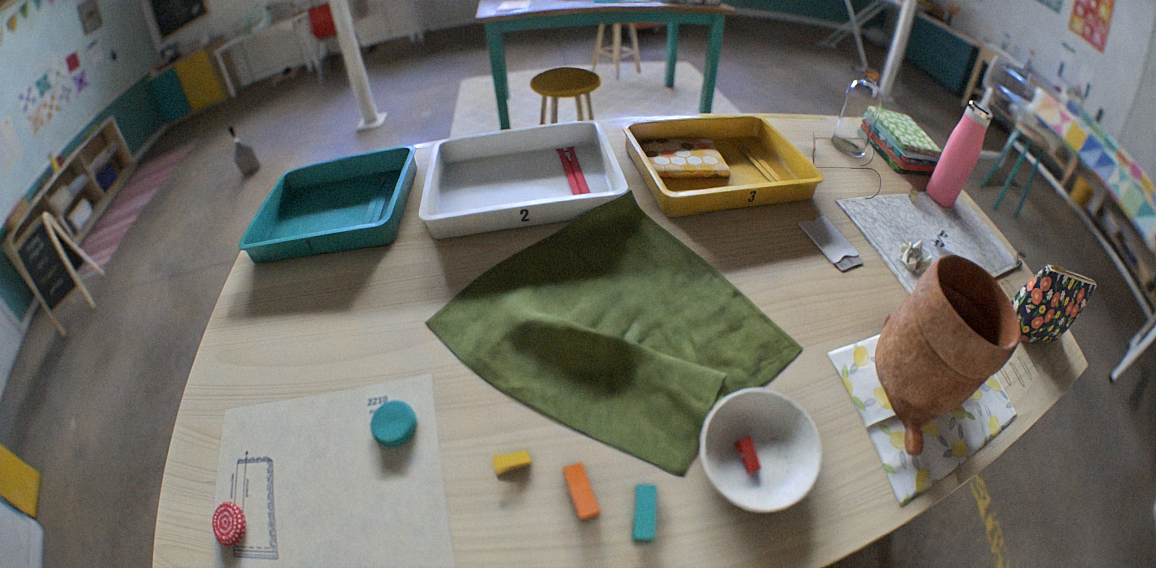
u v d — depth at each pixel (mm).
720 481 332
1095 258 1557
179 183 2472
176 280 1670
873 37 4491
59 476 744
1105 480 597
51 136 1604
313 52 3638
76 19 1457
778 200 599
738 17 4568
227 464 339
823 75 3193
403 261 546
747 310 472
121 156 2786
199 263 1751
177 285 1643
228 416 380
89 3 1567
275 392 408
